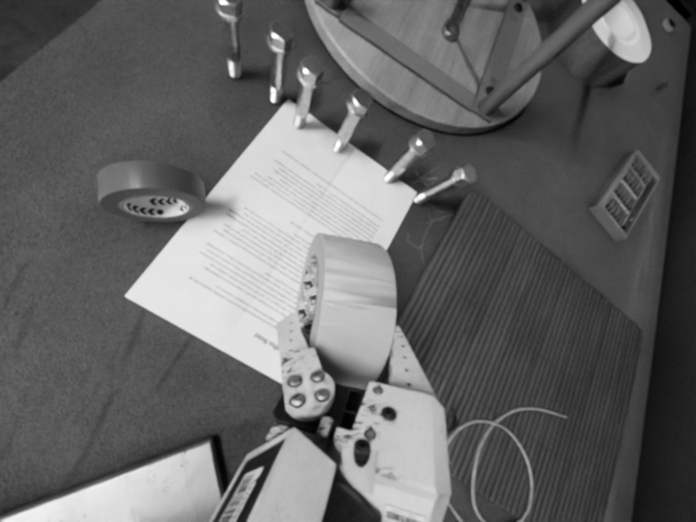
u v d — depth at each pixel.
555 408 0.304
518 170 0.360
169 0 0.266
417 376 0.135
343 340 0.150
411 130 0.322
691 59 0.562
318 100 0.293
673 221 0.440
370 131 0.305
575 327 0.333
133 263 0.219
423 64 0.315
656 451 0.330
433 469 0.089
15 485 0.178
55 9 1.041
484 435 0.271
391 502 0.089
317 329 0.148
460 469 0.260
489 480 0.266
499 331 0.301
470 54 0.347
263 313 0.239
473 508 0.262
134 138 0.235
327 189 0.277
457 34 0.335
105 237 0.216
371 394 0.116
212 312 0.228
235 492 0.082
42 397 0.189
